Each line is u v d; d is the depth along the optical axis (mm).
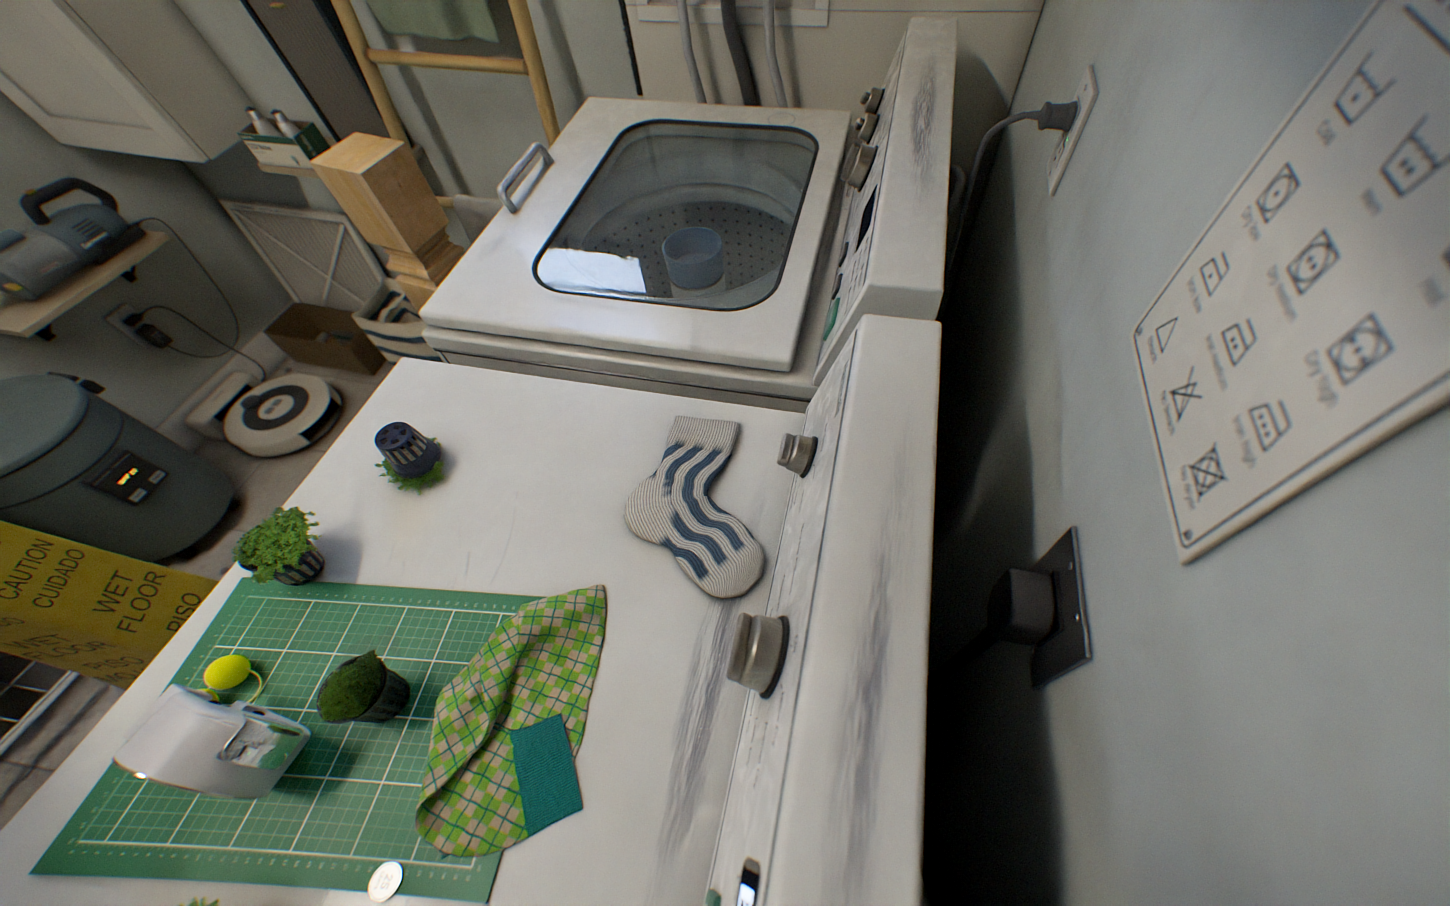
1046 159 771
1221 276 341
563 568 590
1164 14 495
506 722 502
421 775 484
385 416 723
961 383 1110
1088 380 514
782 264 813
